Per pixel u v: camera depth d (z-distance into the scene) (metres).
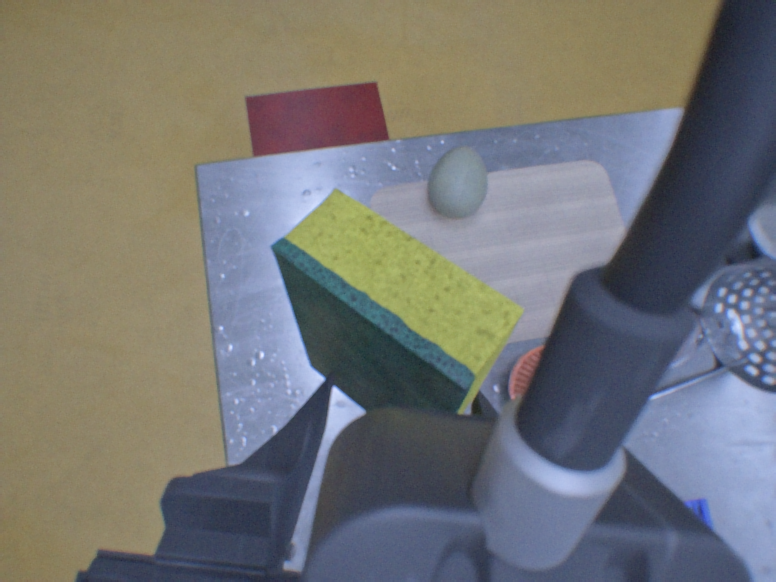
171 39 1.550
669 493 0.055
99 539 1.191
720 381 0.498
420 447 0.057
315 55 1.579
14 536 1.176
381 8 1.646
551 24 1.689
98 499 1.213
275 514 0.134
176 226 1.402
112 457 1.240
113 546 1.190
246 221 0.498
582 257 0.517
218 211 0.498
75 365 1.286
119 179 1.422
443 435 0.061
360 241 0.144
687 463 0.475
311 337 0.185
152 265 1.368
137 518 1.210
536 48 1.658
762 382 0.471
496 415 0.187
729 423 0.488
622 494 0.053
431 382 0.134
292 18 1.607
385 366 0.150
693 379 0.487
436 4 1.669
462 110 1.573
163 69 1.522
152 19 1.563
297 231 0.145
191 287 1.363
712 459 0.478
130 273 1.358
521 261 0.510
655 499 0.053
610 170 0.548
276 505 0.134
